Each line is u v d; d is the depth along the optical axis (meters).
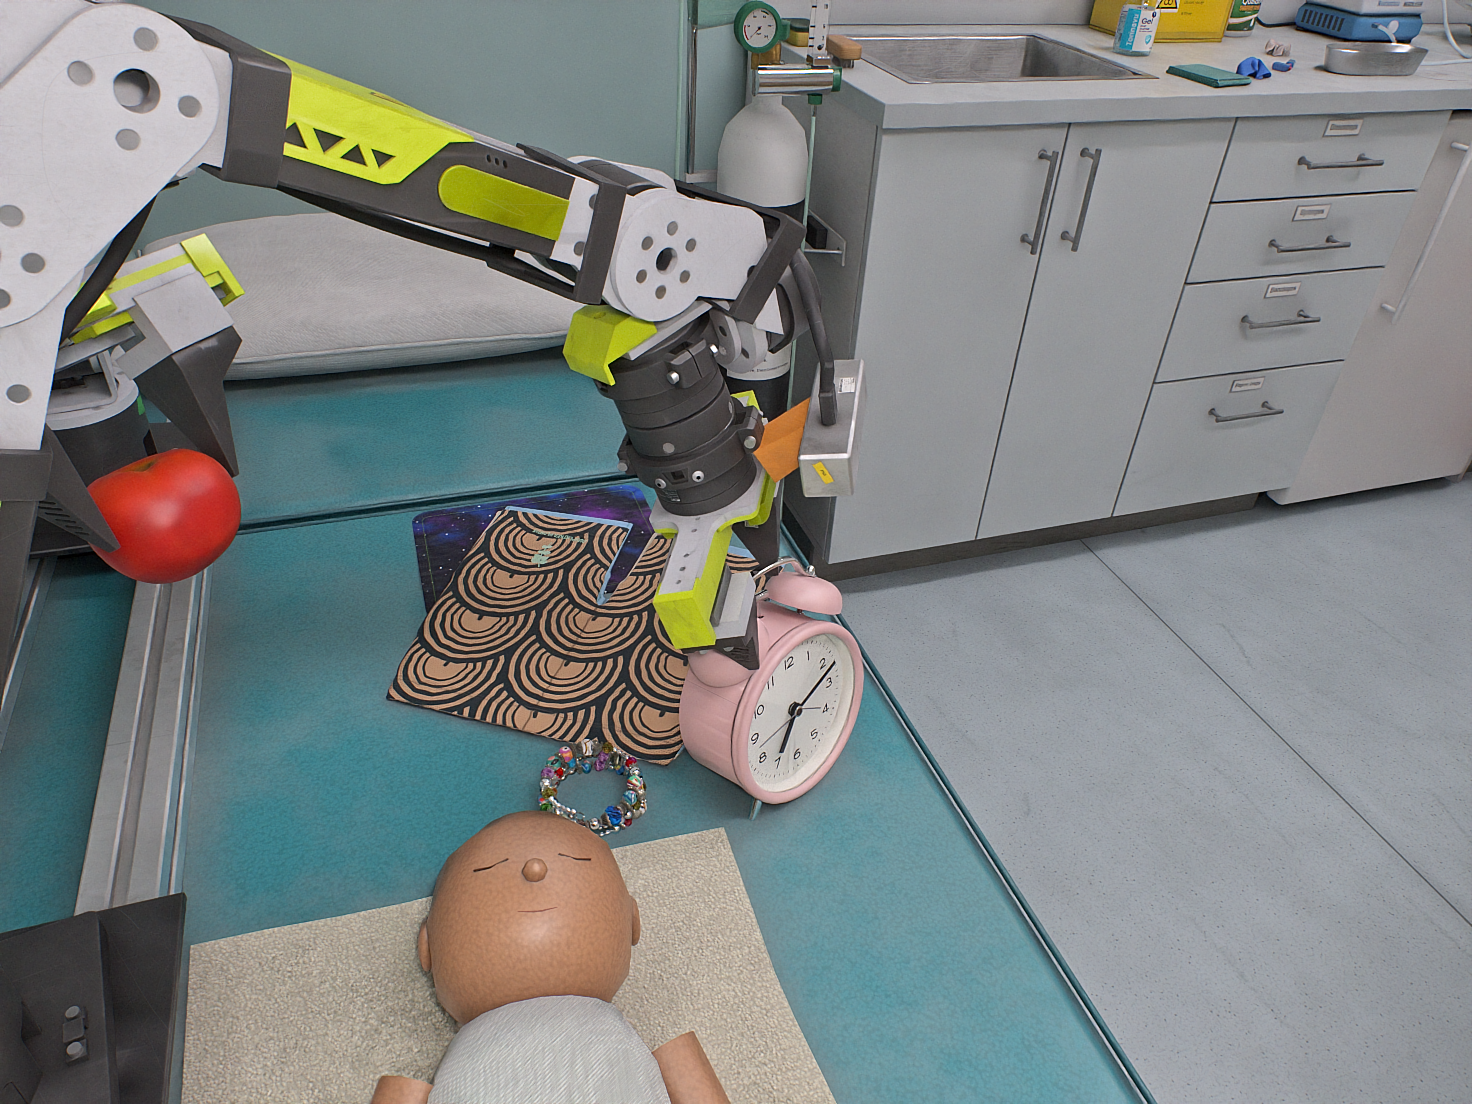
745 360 0.539
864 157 1.525
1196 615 2.015
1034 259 1.674
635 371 0.492
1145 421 1.968
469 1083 0.434
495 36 1.766
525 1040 0.448
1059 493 2.004
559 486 1.010
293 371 1.079
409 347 1.099
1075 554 2.159
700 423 0.519
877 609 1.975
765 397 1.776
